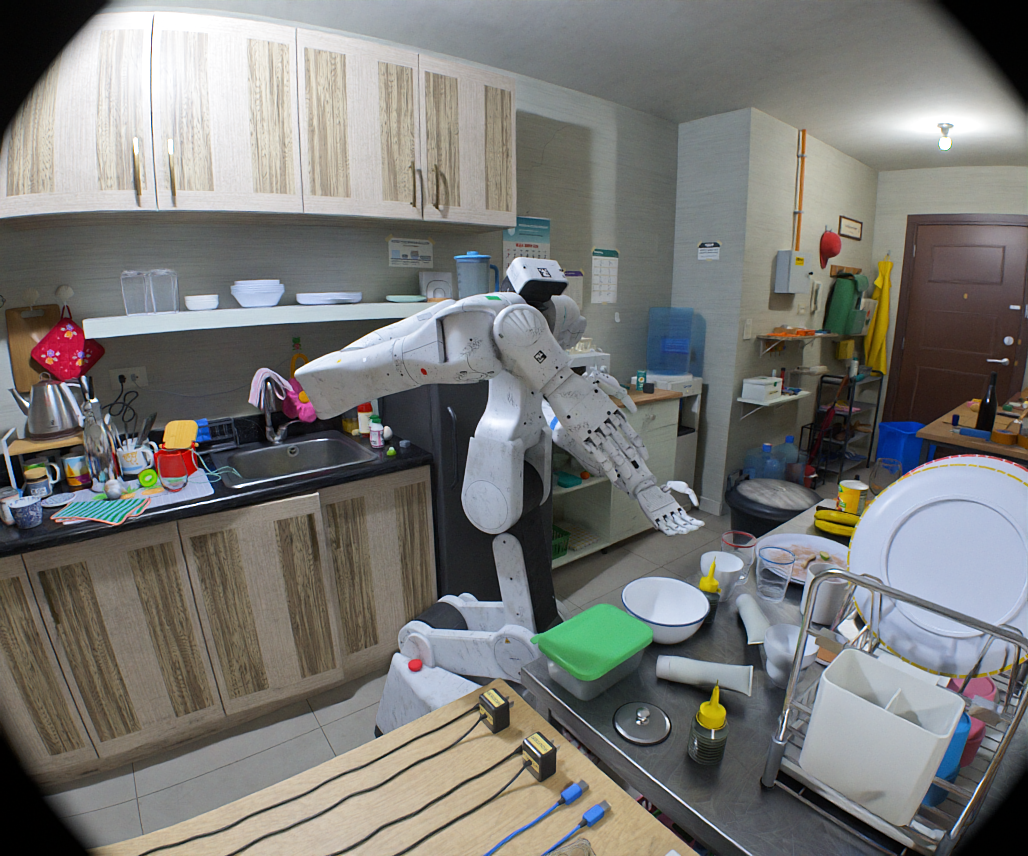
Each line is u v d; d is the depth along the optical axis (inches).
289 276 77.54
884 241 158.37
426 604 78.52
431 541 76.68
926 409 157.31
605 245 115.51
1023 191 123.32
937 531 21.52
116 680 53.69
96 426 56.21
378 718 61.78
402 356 29.57
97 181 50.87
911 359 158.55
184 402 72.25
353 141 67.12
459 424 73.58
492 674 54.53
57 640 49.18
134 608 53.85
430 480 74.35
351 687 74.59
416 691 54.69
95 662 51.99
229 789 56.31
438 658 58.39
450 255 93.19
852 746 18.07
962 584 20.15
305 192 65.02
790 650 32.67
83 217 53.75
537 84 96.11
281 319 70.00
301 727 66.69
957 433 90.00
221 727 64.88
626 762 27.13
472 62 87.24
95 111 48.75
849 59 78.60
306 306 71.66
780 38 74.27
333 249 80.65
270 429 76.69
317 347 82.46
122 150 51.61
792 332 126.07
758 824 22.71
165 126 53.66
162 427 71.06
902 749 16.50
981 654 17.90
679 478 128.41
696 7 67.10
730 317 121.03
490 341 28.40
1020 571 18.69
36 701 48.20
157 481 61.40
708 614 38.12
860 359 171.65
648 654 35.44
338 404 33.21
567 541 105.61
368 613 72.67
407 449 74.66
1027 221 124.24
